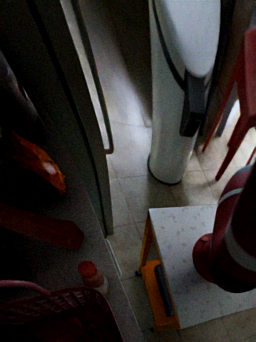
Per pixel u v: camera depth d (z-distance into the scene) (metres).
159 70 1.049
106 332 0.517
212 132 1.569
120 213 1.394
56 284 0.498
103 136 1.435
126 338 0.536
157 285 1.183
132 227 1.409
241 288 0.338
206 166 1.715
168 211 0.701
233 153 1.492
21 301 0.331
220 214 0.370
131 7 1.622
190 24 0.997
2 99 0.495
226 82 1.658
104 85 1.491
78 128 0.638
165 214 0.695
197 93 1.019
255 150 1.586
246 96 1.318
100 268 0.540
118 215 1.387
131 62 1.582
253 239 0.207
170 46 0.983
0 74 0.482
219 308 0.714
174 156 1.296
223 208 0.366
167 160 1.331
